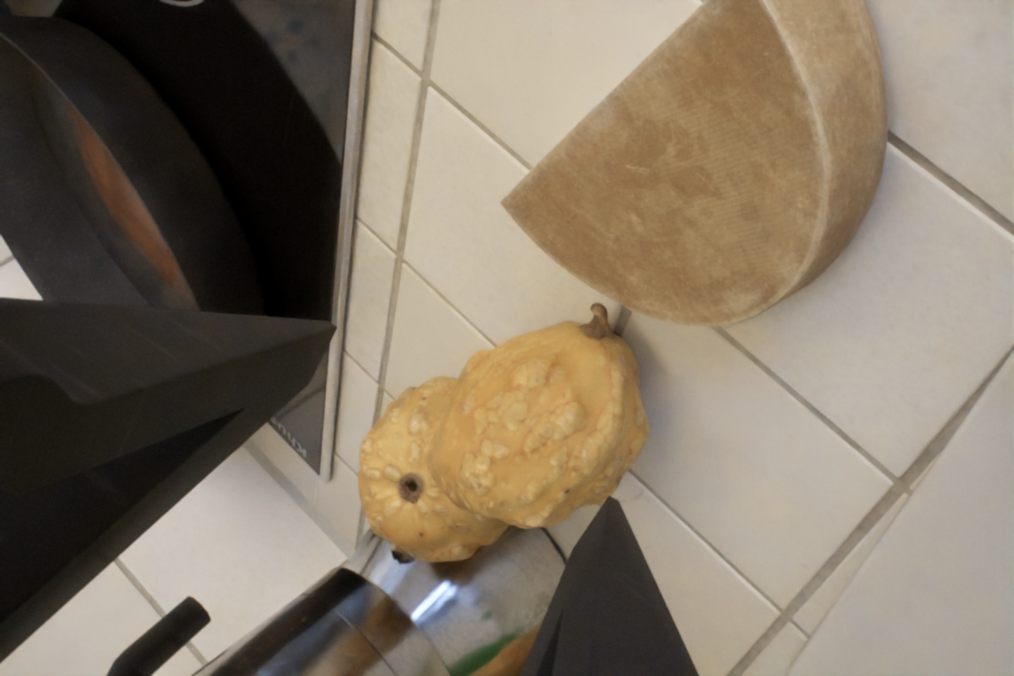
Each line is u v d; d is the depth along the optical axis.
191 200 0.555
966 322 0.313
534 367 0.392
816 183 0.284
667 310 0.352
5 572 0.134
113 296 0.736
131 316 0.139
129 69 0.569
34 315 0.128
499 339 0.484
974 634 0.344
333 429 0.651
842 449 0.373
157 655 0.557
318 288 0.564
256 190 0.556
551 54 0.372
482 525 0.456
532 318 0.458
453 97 0.420
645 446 0.450
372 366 0.581
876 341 0.339
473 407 0.399
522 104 0.395
